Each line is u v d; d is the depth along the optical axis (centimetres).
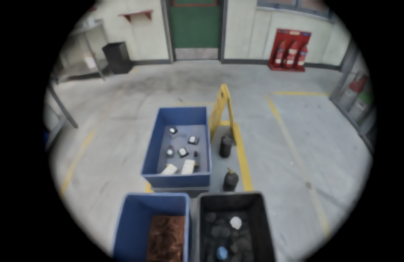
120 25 226.6
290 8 224.1
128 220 63.4
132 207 68.7
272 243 52.0
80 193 108.9
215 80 241.8
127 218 62.9
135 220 69.7
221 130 163.5
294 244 88.2
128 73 260.0
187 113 126.9
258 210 69.0
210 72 262.1
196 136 127.3
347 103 187.9
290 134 160.5
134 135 156.6
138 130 161.8
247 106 194.5
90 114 180.0
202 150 117.2
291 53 253.1
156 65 282.5
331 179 121.7
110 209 103.0
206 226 78.1
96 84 234.6
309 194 113.4
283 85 235.4
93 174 122.5
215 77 249.1
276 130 164.6
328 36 244.0
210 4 221.1
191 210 106.2
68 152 137.2
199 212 60.6
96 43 243.3
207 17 243.5
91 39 236.5
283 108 192.8
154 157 103.0
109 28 227.7
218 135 158.3
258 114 183.4
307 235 91.5
